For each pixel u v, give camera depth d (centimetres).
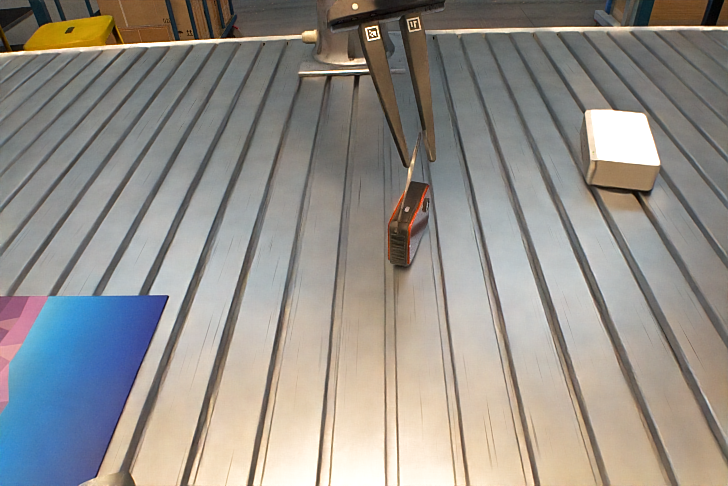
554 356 45.7
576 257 55.3
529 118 78.7
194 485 38.3
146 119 84.3
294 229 60.9
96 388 44.9
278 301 52.3
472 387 43.8
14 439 41.3
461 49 101.2
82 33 176.0
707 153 69.6
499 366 45.2
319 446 40.4
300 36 111.4
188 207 65.2
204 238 60.4
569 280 52.7
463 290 52.3
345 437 40.8
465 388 43.7
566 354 46.3
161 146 77.3
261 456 41.2
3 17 253.1
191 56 104.9
